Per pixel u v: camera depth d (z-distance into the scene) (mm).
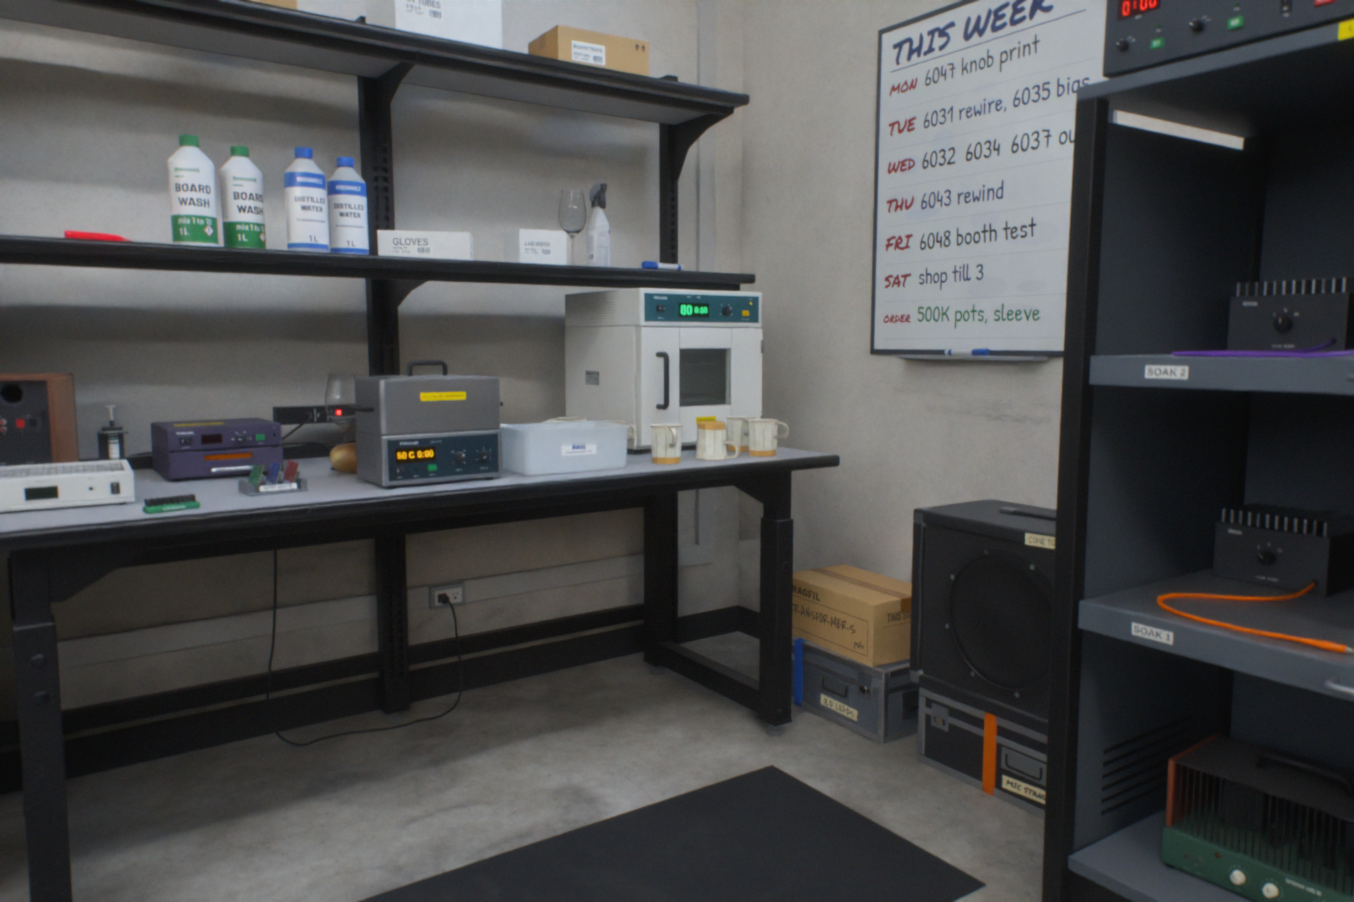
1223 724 2143
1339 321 1743
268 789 2381
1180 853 1779
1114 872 1784
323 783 2410
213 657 2612
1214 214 1957
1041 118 2461
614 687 3061
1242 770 1750
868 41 2938
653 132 3243
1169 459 1948
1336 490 1959
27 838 1692
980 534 2310
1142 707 1974
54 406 1990
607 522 3279
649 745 2625
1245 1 1484
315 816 2245
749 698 2757
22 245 1856
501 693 3011
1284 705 2065
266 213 2586
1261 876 1676
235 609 2632
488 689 3046
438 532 2939
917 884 1957
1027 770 2254
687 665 3004
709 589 3556
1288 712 2060
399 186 2779
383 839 2140
